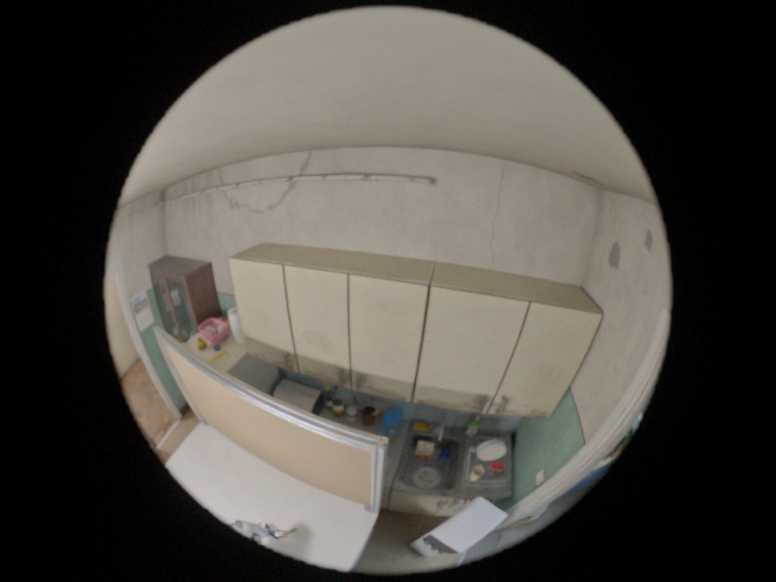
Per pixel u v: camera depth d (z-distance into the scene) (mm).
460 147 854
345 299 1065
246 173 1280
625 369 542
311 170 1188
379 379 1200
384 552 1098
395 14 89
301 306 1145
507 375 1013
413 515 1527
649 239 444
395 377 1169
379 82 286
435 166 1044
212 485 863
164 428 1661
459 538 687
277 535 581
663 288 350
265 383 1652
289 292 1132
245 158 1112
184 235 1645
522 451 1249
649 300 453
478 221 1093
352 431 688
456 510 1178
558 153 514
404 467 1336
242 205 1375
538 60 110
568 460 690
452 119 471
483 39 113
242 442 1190
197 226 1557
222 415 1091
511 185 984
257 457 1232
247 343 1389
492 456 1297
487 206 1055
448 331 1002
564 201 929
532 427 1253
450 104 365
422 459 1537
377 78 269
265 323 1264
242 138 591
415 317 1014
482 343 984
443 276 1036
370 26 117
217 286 1725
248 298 1230
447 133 635
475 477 1168
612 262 755
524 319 896
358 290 1032
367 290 1021
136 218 1275
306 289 1099
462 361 1041
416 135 724
